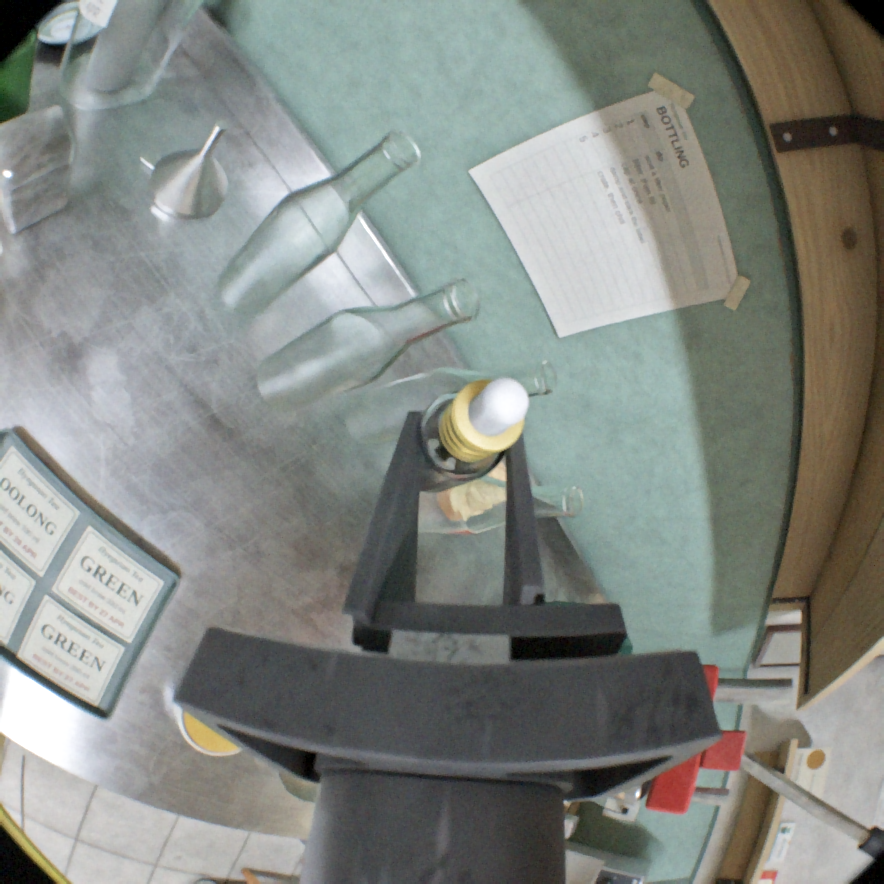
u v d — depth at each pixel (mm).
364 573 76
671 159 232
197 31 205
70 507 189
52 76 111
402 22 206
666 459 481
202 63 242
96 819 429
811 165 164
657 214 273
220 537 290
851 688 655
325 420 390
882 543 234
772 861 373
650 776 60
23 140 91
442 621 72
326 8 199
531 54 207
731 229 251
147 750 189
